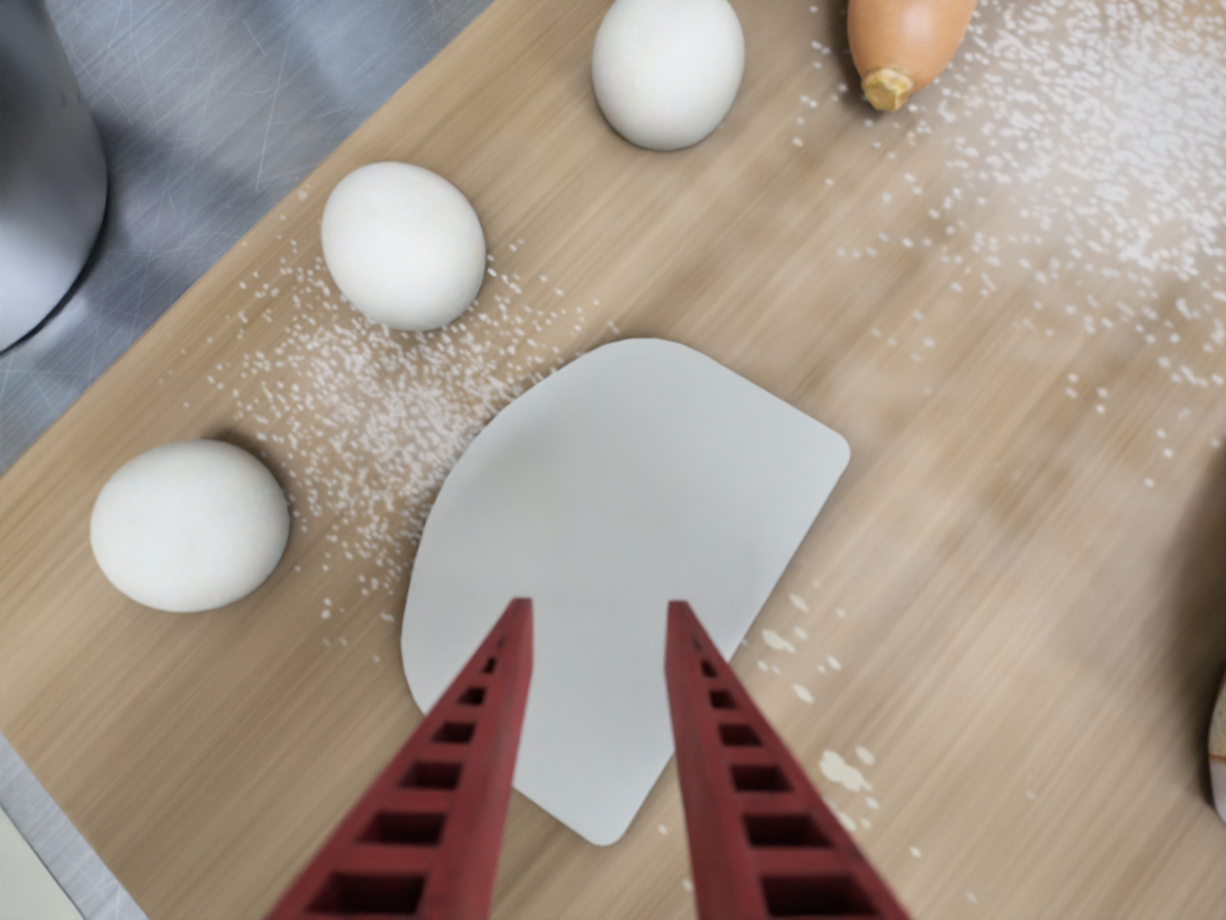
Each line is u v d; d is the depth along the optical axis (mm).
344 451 179
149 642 171
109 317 221
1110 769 154
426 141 196
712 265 184
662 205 188
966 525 167
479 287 181
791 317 180
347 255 157
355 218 155
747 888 61
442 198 161
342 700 166
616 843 156
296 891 59
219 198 228
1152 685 157
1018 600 163
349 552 173
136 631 172
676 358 175
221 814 162
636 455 171
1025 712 158
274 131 233
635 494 169
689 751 90
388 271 157
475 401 180
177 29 244
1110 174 184
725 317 181
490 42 202
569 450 172
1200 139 184
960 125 189
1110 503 166
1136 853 150
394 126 198
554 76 199
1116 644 160
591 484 170
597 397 174
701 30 163
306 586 172
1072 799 153
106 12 248
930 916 150
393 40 238
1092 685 158
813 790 74
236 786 163
